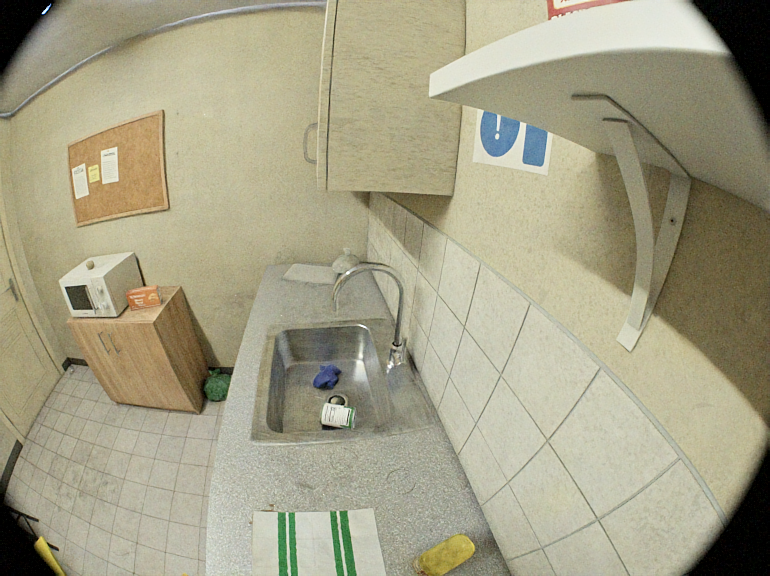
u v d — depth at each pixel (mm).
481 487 448
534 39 68
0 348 579
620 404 195
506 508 355
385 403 790
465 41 412
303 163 1319
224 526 358
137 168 1064
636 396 180
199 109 1039
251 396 701
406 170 538
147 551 565
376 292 1305
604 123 98
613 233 219
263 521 391
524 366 370
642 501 122
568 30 50
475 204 501
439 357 684
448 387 630
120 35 570
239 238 1429
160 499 879
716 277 98
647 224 124
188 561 625
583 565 149
